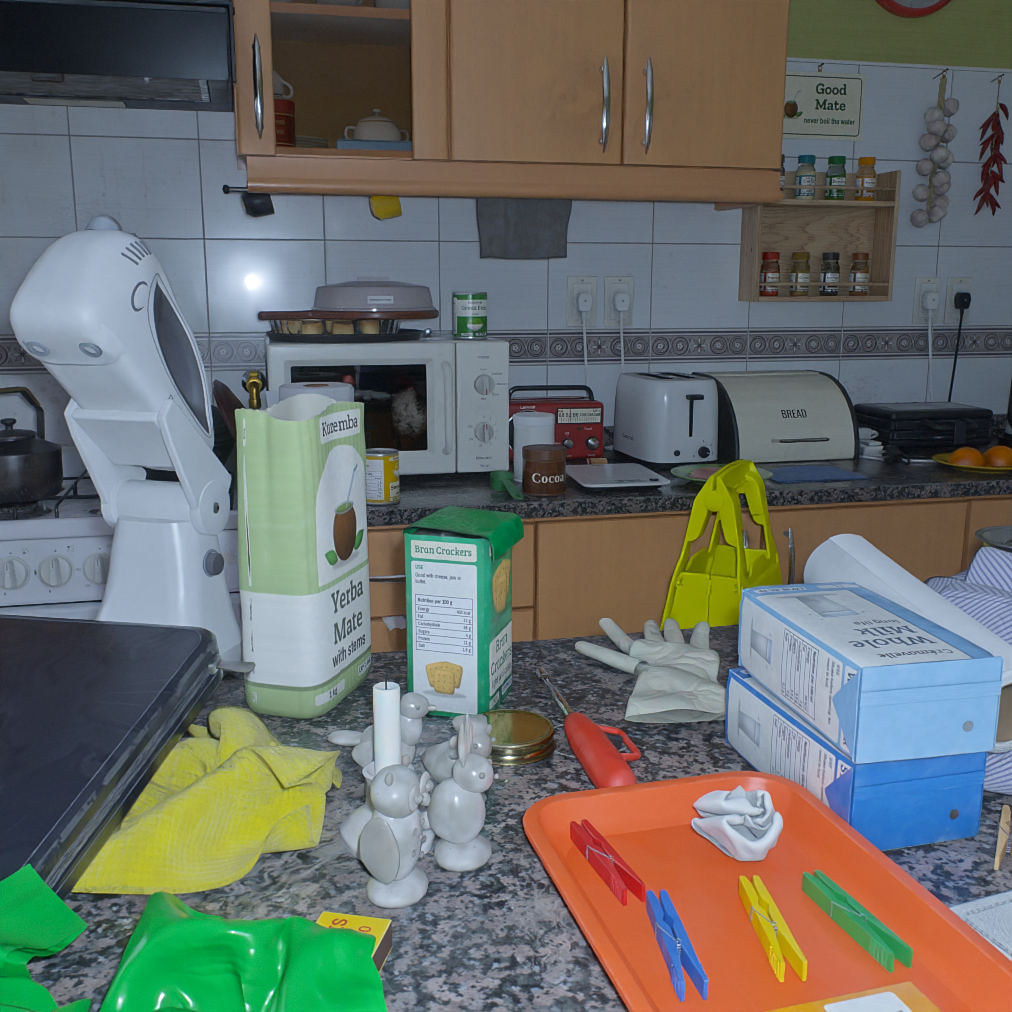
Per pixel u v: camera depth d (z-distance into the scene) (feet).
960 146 8.586
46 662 2.335
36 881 1.762
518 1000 1.720
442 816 2.088
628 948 1.838
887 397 8.892
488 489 6.654
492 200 6.979
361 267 7.697
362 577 3.004
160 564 2.963
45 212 7.149
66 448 7.240
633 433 7.543
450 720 2.818
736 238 8.307
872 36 8.258
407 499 6.345
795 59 8.125
